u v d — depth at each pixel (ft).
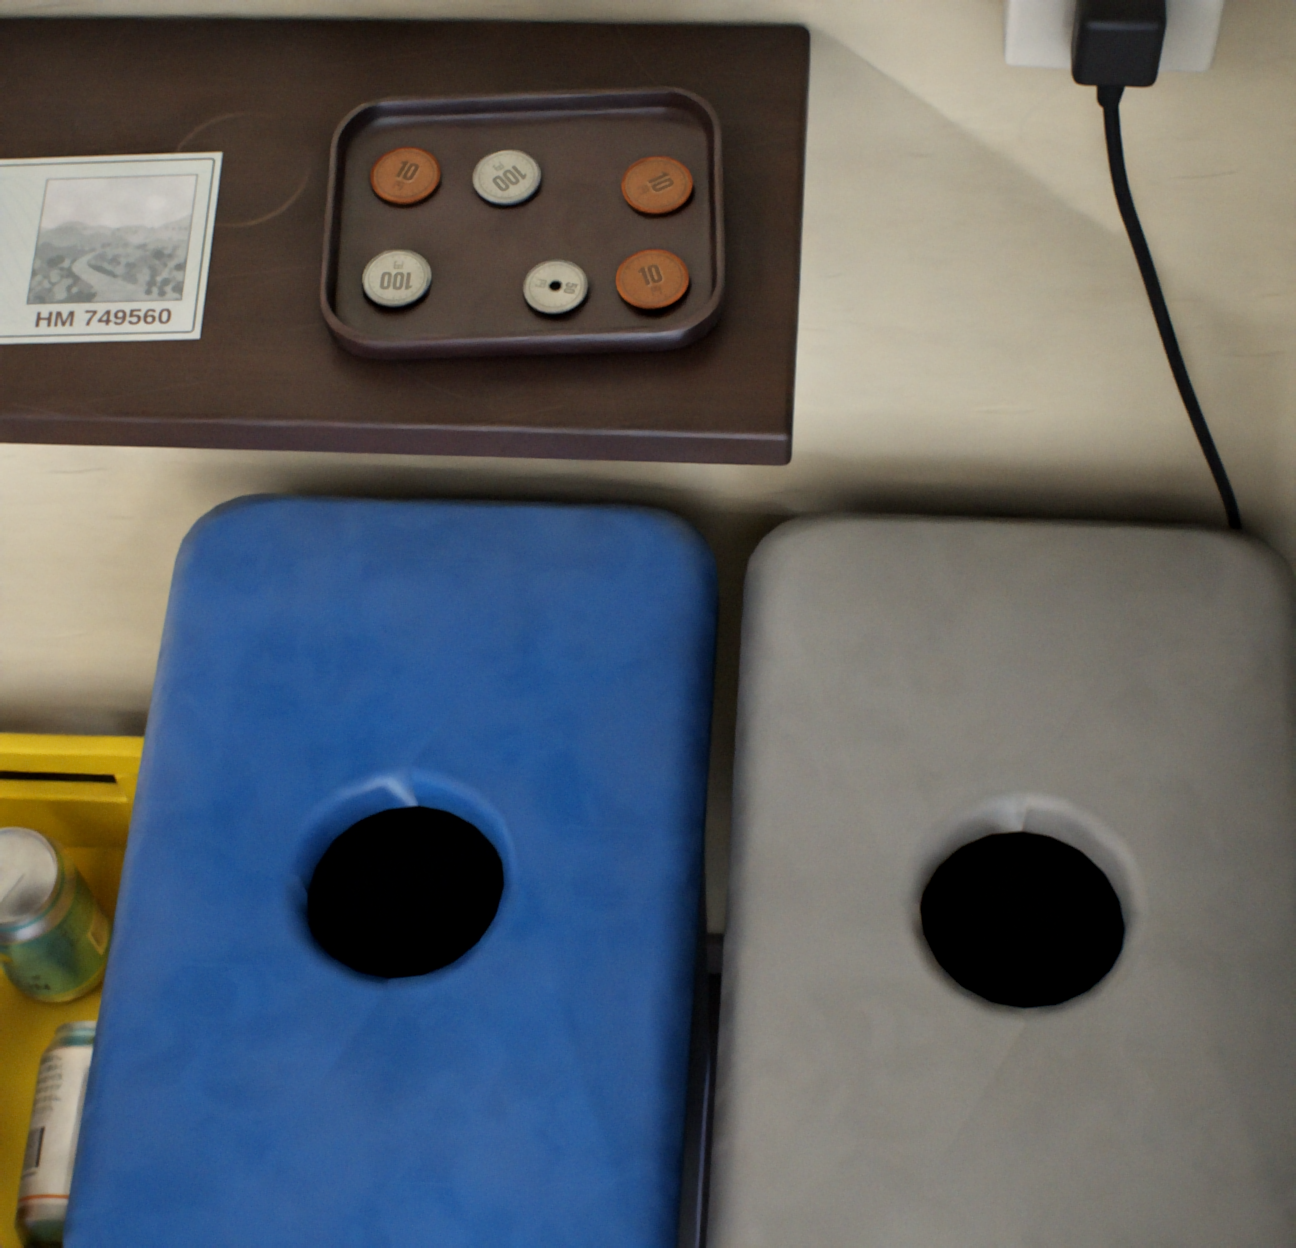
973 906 4.869
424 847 4.809
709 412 2.666
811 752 3.492
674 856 3.456
